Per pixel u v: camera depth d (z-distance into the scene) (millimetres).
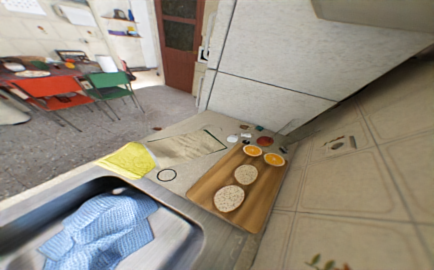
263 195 388
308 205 283
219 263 269
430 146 194
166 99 2381
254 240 310
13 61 1091
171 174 415
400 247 140
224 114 803
